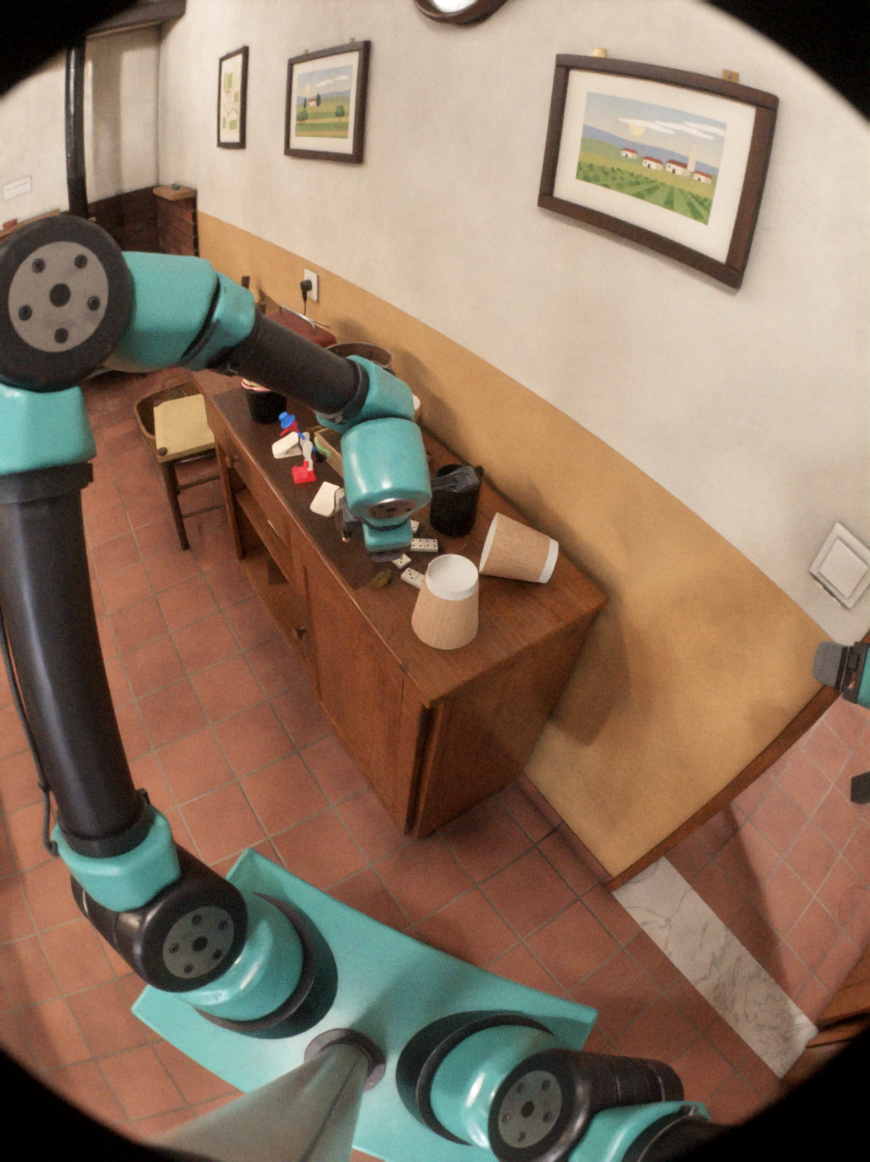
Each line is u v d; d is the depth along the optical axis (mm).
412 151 937
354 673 1144
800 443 582
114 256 266
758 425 628
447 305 1070
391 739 1113
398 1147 368
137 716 1605
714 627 811
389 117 935
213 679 1733
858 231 386
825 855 1356
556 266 802
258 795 1485
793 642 684
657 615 913
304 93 1117
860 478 521
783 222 465
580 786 1299
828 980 1037
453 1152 365
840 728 1705
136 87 2177
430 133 871
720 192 507
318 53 971
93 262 255
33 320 234
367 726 1218
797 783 1557
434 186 939
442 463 1192
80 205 2274
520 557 917
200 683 1717
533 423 1005
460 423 1193
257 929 451
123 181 2633
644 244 633
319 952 508
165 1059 900
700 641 845
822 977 1051
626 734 1087
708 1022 1027
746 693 788
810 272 469
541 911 1304
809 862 1347
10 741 1456
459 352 1100
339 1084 202
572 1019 492
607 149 603
